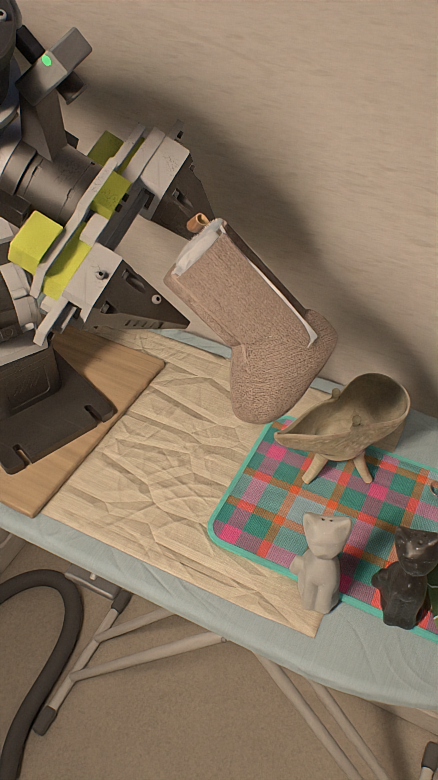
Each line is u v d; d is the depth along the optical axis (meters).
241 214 0.737
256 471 0.687
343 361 0.809
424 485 0.675
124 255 0.863
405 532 0.511
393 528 0.641
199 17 0.614
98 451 0.710
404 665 0.555
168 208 0.479
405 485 0.675
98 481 0.683
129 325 0.454
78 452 0.696
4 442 0.692
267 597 0.595
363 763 1.299
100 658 1.440
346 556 0.620
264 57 0.611
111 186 0.436
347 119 0.613
